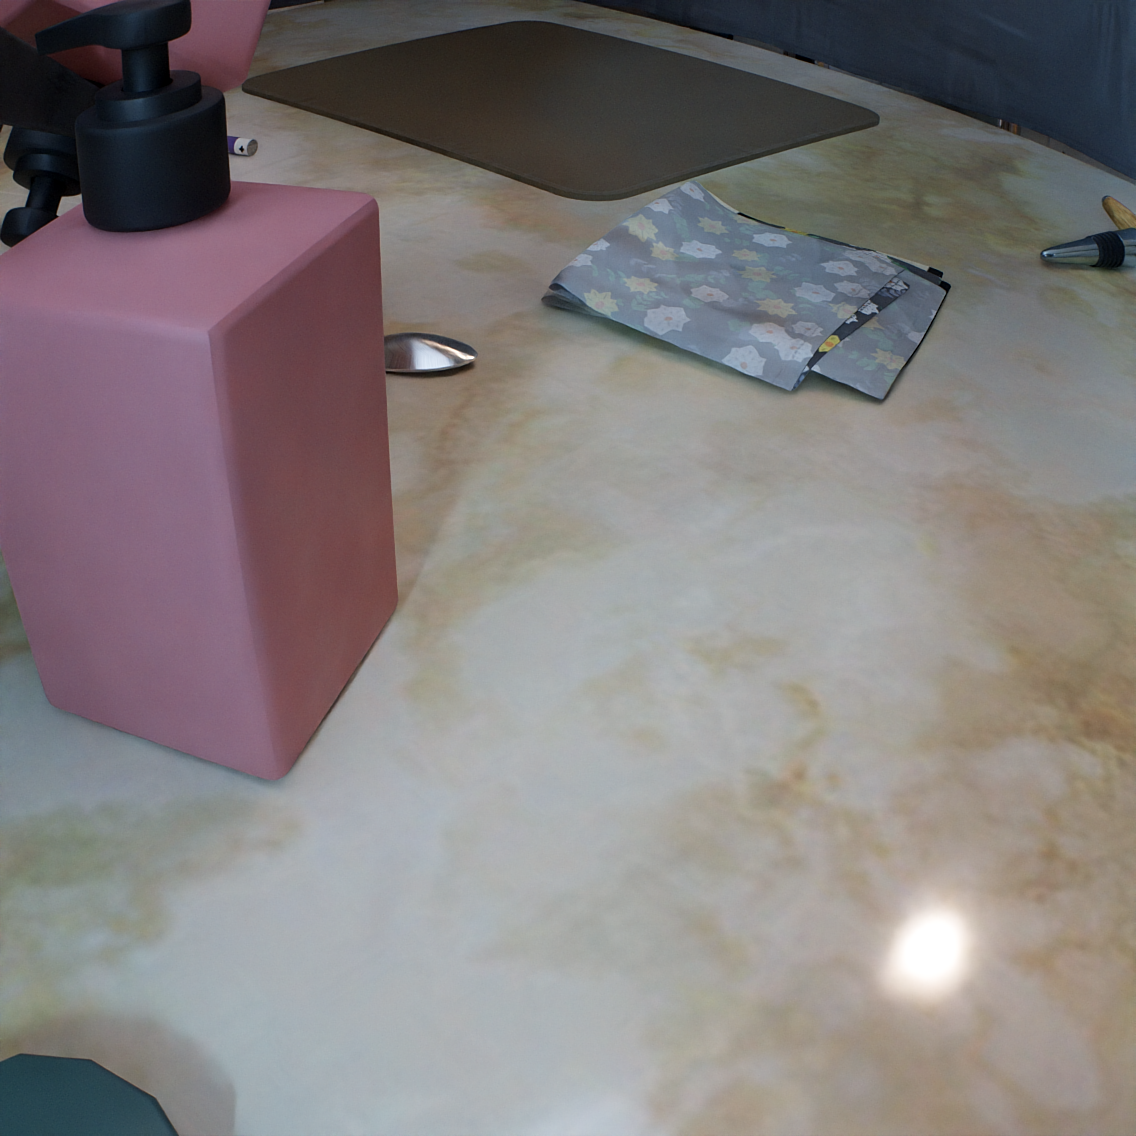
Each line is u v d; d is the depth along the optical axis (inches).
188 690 11.02
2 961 9.56
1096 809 11.51
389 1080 9.06
